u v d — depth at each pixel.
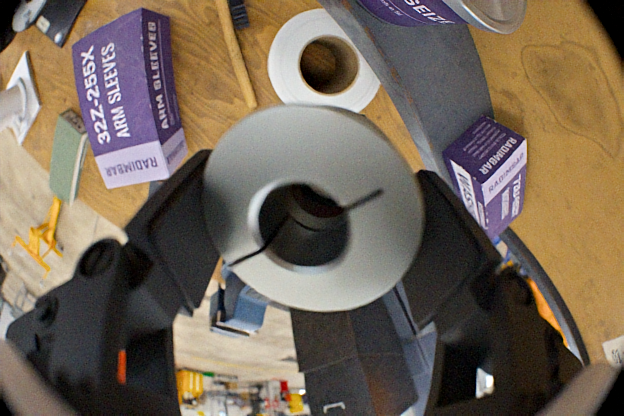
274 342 3.452
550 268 0.159
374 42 0.100
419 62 0.124
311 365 1.274
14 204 0.816
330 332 1.344
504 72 0.102
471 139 0.157
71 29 0.117
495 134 0.137
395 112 0.379
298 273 0.053
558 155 0.089
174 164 0.305
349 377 1.072
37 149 0.225
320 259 0.054
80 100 0.167
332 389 1.083
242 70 0.275
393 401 1.022
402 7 0.071
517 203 0.165
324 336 1.355
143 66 0.179
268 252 0.053
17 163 0.649
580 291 0.088
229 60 0.278
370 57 0.122
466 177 0.158
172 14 0.199
